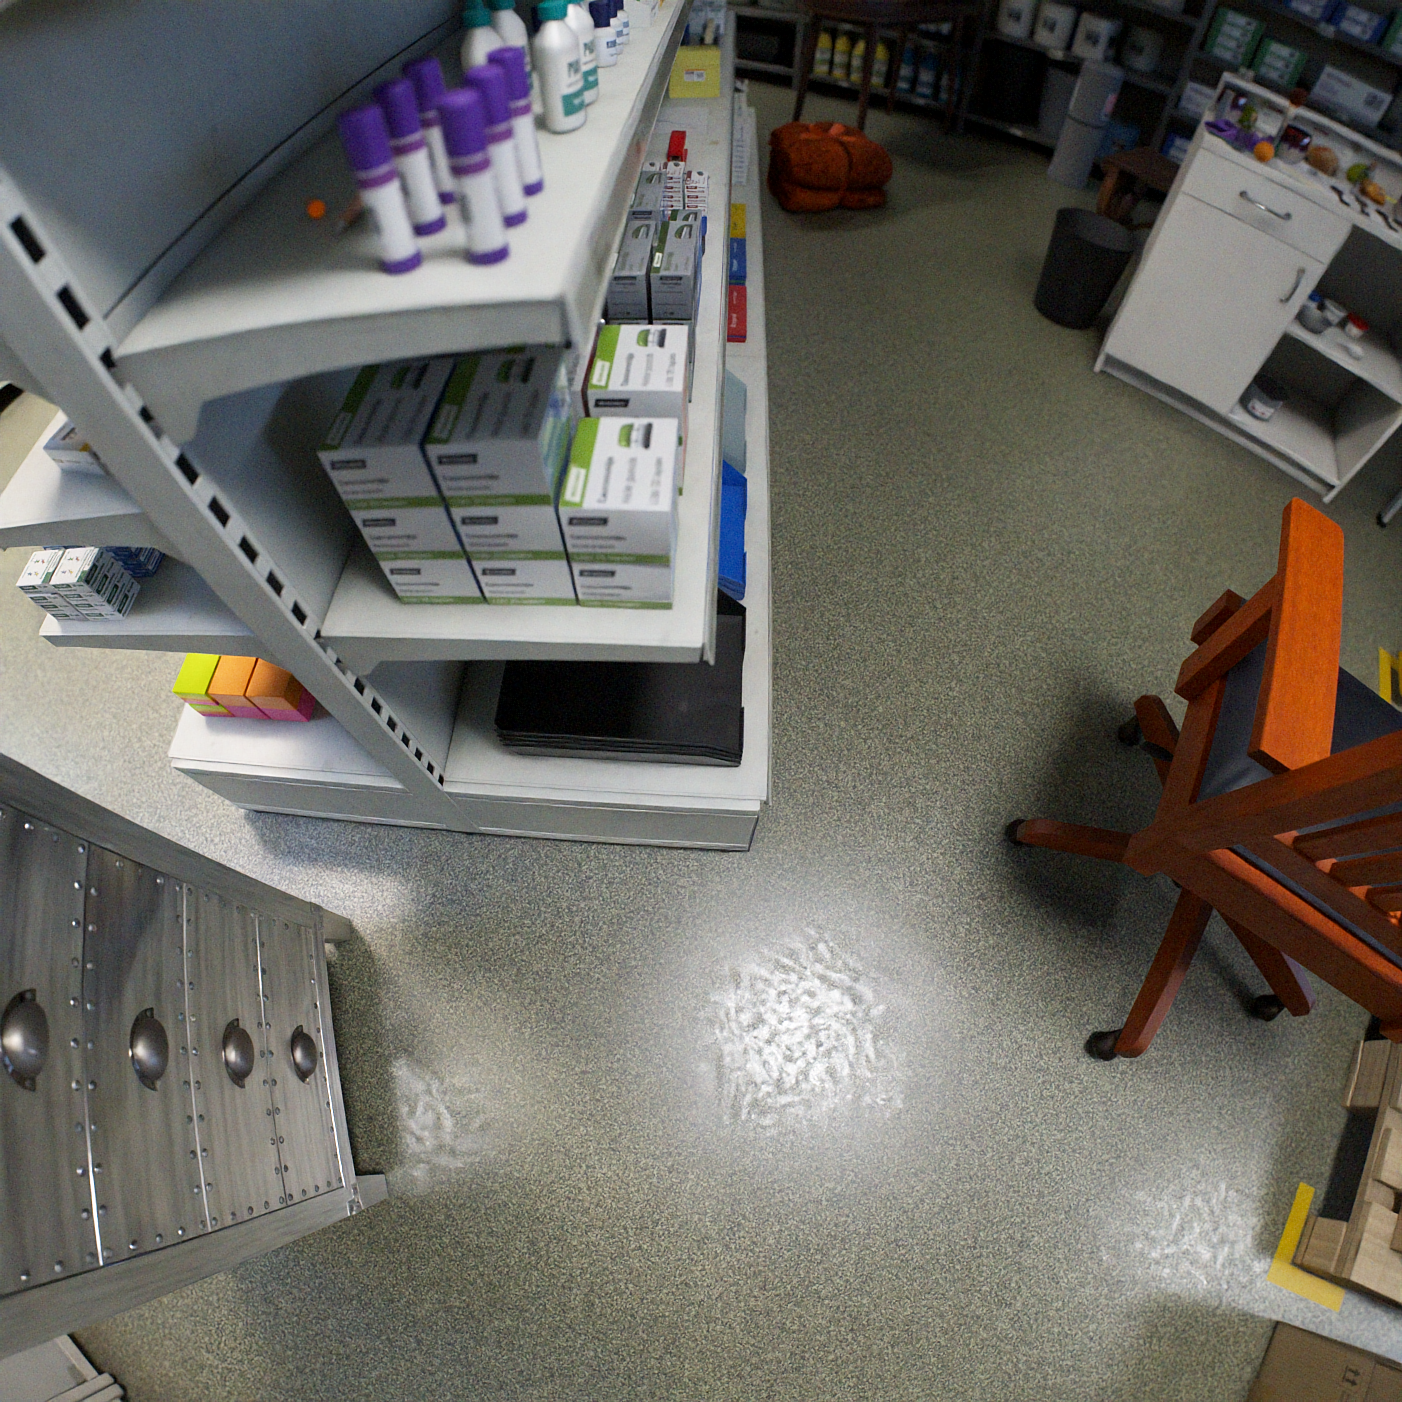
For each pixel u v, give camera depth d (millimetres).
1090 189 2600
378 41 532
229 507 485
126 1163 470
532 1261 917
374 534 563
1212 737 786
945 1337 843
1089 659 1388
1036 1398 778
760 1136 1008
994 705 1341
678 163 960
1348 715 738
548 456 501
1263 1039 1019
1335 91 1690
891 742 1309
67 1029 461
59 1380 667
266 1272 879
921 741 1309
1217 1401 730
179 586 685
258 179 429
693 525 698
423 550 583
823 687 1362
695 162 1140
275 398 525
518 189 342
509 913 1174
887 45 2938
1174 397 1776
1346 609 1463
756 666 1096
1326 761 468
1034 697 1348
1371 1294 753
